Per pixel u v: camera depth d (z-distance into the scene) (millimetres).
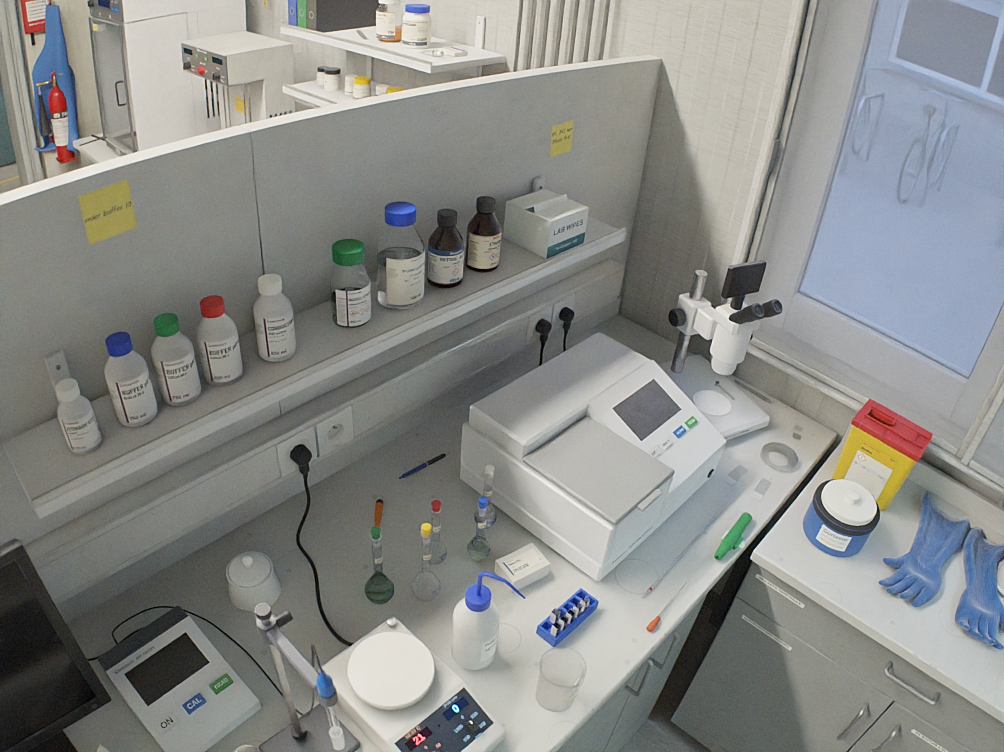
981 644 1243
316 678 793
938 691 1246
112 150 3030
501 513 1476
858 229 1477
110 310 987
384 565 1342
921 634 1268
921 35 1203
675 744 1963
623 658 1216
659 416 1514
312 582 1292
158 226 987
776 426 1780
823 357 1662
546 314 1787
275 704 1084
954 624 1287
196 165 987
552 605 1300
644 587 1347
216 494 1248
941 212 1325
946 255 1352
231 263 1116
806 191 1531
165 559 1264
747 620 1565
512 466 1378
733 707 1713
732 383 1846
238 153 1030
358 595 1280
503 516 1470
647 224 1980
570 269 1878
